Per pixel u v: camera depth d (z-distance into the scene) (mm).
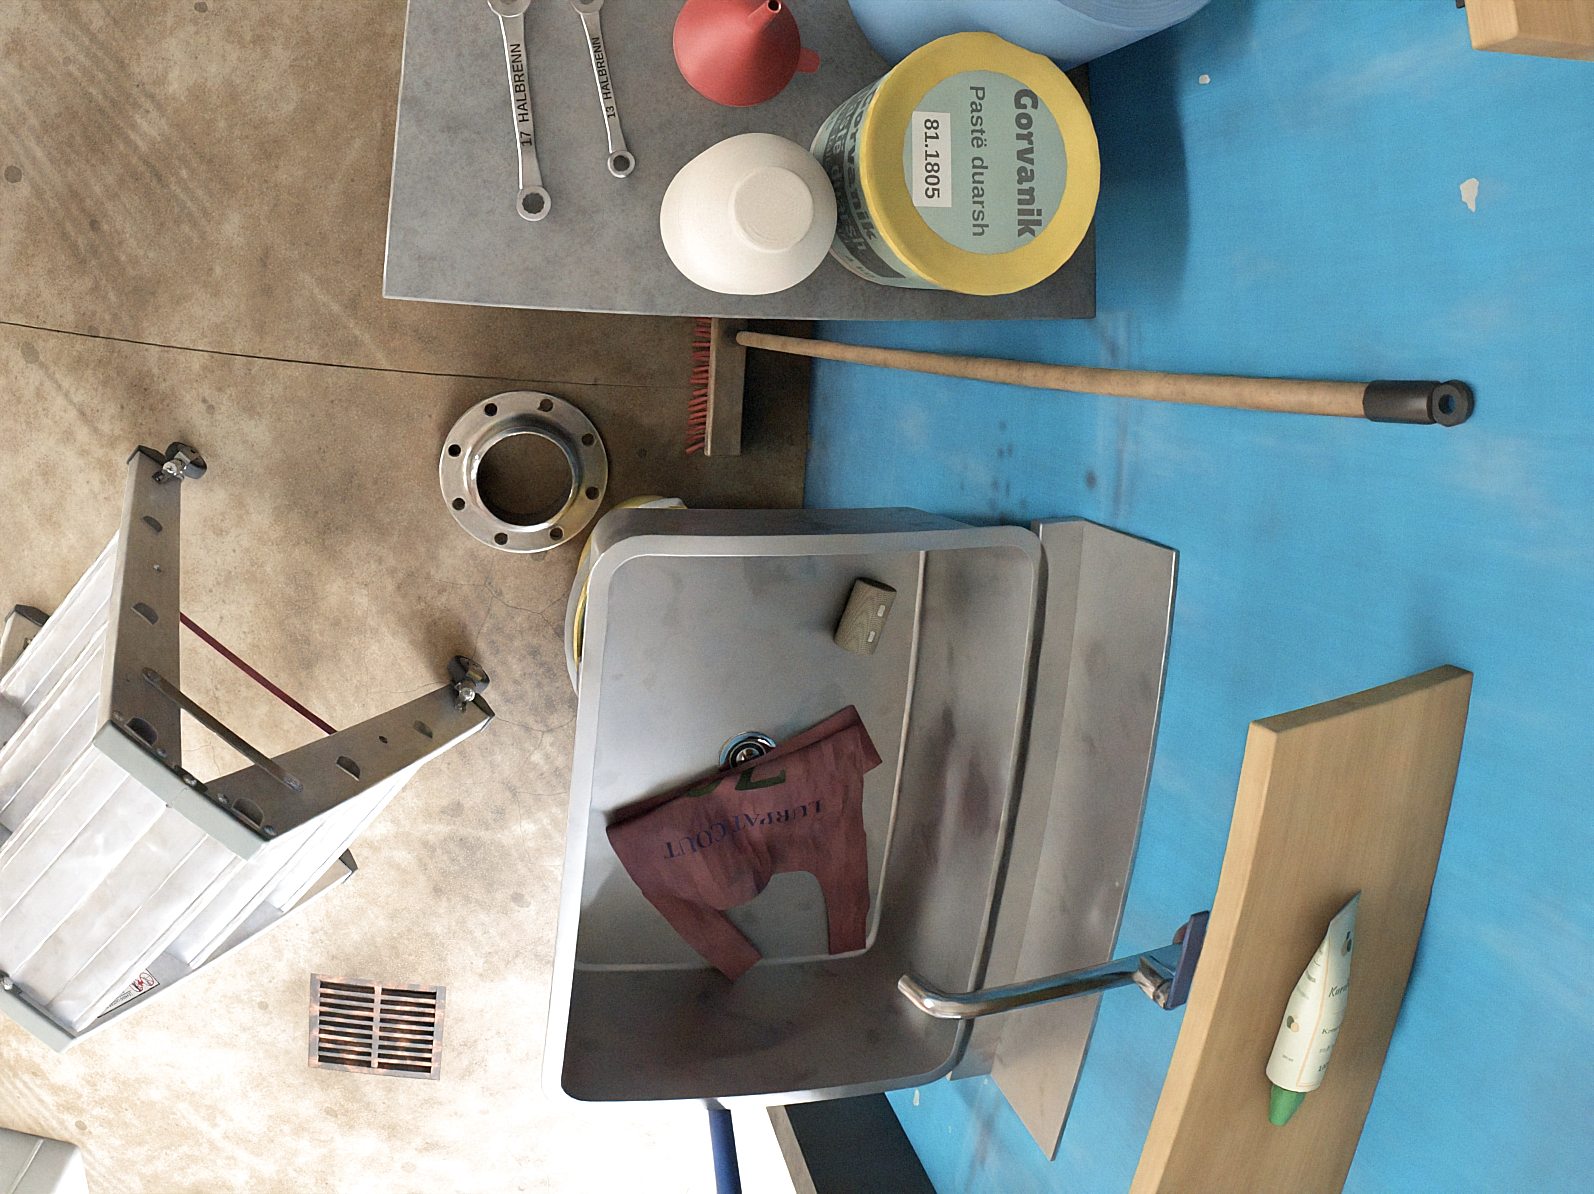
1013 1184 499
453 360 1637
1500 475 354
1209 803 503
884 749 891
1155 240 734
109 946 751
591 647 740
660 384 1627
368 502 1574
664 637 930
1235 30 652
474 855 1408
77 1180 1120
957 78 690
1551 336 341
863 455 1337
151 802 800
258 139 1729
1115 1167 407
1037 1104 523
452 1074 1274
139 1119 1215
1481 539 355
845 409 1438
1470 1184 181
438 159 844
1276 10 605
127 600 1061
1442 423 393
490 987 1332
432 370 1632
